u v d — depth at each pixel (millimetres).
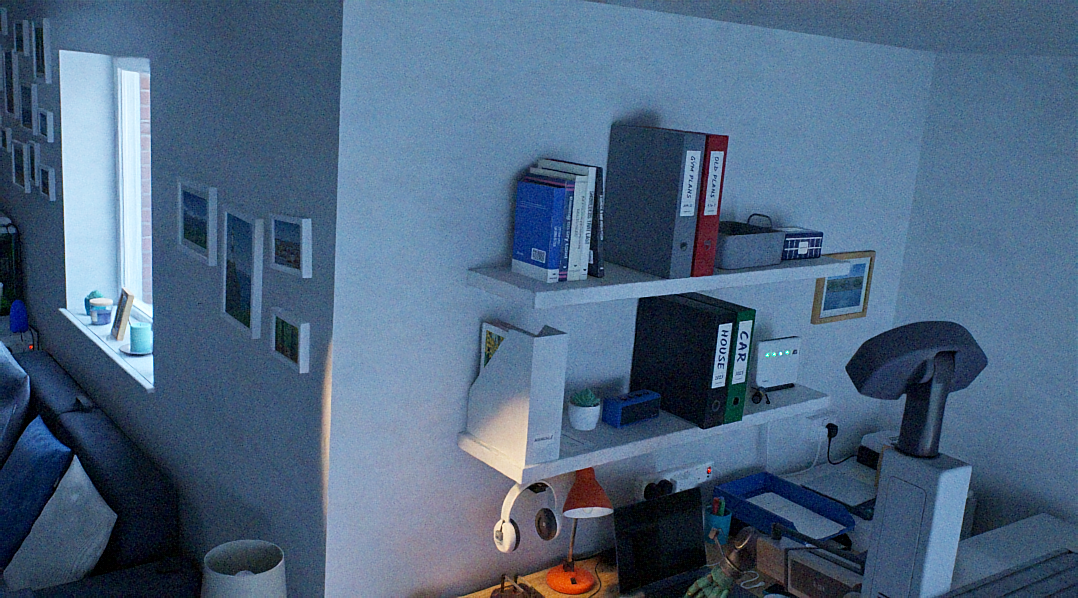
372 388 2260
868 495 3168
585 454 2364
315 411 2264
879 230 3453
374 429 2288
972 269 3390
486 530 2581
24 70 4303
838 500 3117
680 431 2574
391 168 2166
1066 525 2953
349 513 2295
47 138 3979
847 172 3255
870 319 3542
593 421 2517
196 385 2882
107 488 2883
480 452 2370
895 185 3455
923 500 1496
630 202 2503
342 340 2182
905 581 1532
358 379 2231
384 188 2166
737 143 2876
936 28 2417
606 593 2619
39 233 4320
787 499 3144
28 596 2566
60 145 3911
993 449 3380
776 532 2283
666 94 2650
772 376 2984
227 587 2220
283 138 2286
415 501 2411
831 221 3259
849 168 3258
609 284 2300
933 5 1891
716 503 2952
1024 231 3241
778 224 3082
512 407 2283
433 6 2145
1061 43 2588
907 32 2616
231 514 2739
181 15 2744
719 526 2935
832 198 3234
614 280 2352
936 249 3487
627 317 2743
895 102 3343
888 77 3285
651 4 2361
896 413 3661
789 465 3417
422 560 2465
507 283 2232
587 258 2325
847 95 3163
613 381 2763
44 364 3845
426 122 2197
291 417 2371
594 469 2793
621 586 2587
